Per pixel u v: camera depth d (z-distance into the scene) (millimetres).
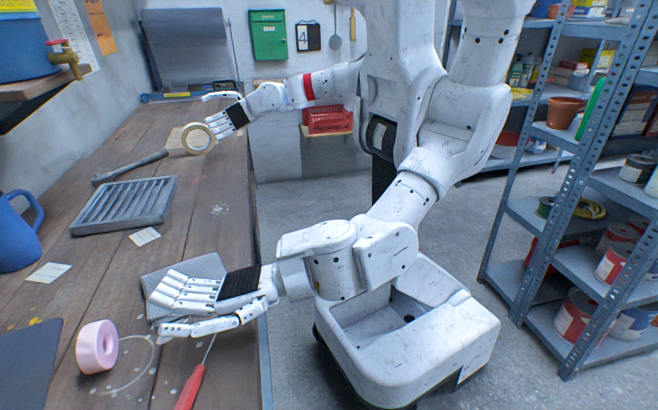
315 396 1282
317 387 1312
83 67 759
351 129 2457
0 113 578
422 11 630
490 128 506
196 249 701
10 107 577
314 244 427
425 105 555
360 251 430
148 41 2078
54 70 657
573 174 1143
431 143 541
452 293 1205
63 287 612
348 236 432
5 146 819
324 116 2345
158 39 1918
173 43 1936
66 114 1103
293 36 2268
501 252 1996
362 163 2942
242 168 1043
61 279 630
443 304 1189
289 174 2818
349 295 453
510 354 1422
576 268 1223
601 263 1164
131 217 761
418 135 572
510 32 475
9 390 443
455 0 2389
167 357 487
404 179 517
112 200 836
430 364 999
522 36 2688
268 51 2198
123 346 504
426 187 507
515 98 2448
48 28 1072
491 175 2873
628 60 928
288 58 2253
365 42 2407
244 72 2310
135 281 623
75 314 558
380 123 798
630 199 977
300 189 2709
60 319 543
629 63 926
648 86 1058
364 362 1002
